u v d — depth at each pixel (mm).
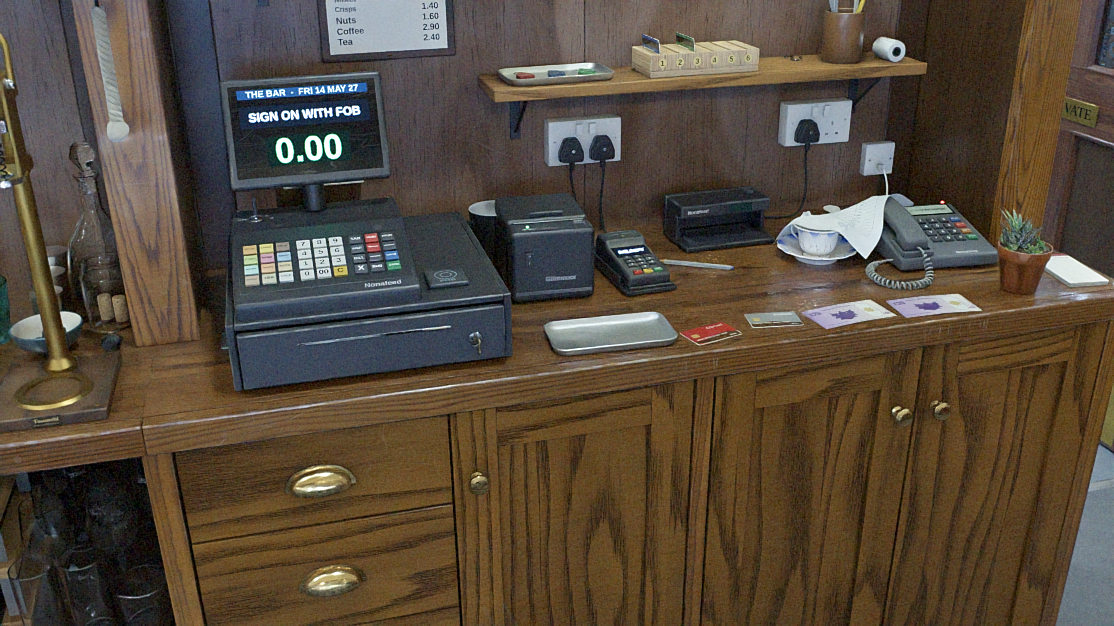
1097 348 1853
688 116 2093
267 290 1489
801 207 2180
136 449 1428
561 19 1948
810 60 2048
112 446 1417
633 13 1980
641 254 1876
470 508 1630
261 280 1504
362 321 1494
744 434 1716
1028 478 1947
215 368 1578
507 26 1927
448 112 1961
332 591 1590
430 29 1877
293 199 1947
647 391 1632
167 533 1507
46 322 1501
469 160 2008
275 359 1477
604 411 1626
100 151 1519
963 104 2072
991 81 1982
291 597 1607
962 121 2082
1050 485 1959
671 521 1747
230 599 1580
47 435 1398
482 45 1929
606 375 1582
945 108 2130
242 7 1793
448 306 1531
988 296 1800
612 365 1578
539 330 1692
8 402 1447
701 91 2079
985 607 2057
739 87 2097
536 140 2028
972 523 1953
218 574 1557
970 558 1990
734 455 1727
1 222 1824
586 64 1967
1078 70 3171
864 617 1963
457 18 1897
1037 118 1931
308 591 1591
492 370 1563
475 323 1538
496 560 1683
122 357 1616
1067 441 1925
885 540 1898
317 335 1480
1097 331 1837
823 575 1902
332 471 1530
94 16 1327
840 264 1946
